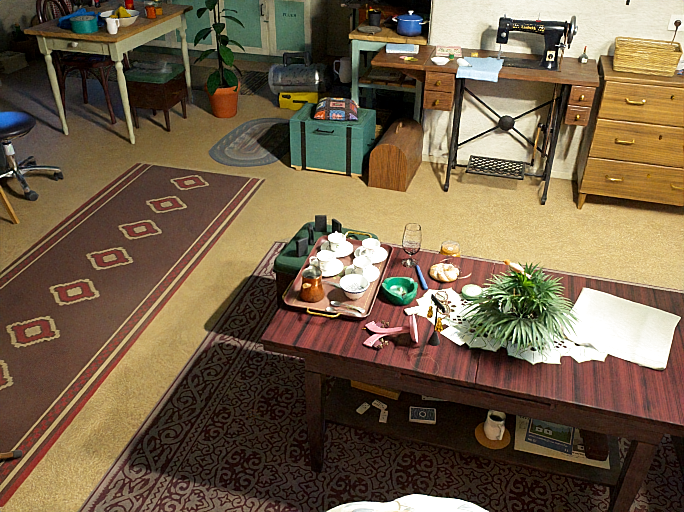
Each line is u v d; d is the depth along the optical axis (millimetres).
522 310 1768
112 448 2209
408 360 1727
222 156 4271
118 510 1997
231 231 3454
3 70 5737
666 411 1581
